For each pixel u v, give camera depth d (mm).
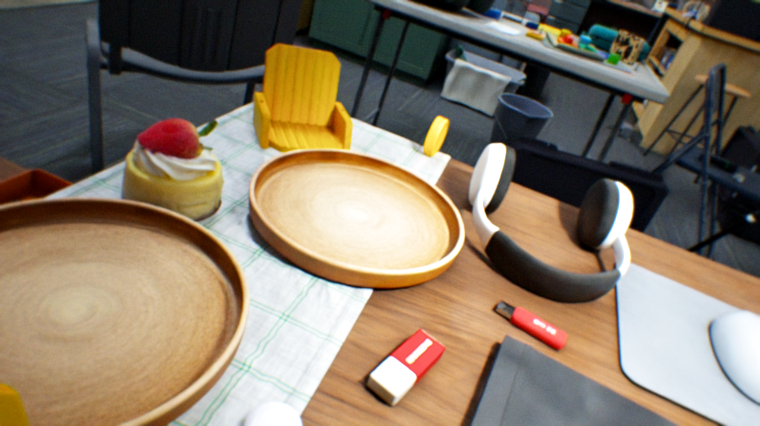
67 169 1652
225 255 359
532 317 411
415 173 539
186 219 375
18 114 1850
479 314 410
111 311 306
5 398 174
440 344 353
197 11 1225
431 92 3428
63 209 361
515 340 377
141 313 311
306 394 303
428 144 621
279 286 374
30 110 1895
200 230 371
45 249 334
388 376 317
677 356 427
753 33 3136
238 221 427
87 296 311
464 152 2683
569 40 1662
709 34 3204
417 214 499
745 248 2599
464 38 1684
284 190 473
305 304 365
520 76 3461
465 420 319
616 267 496
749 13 3100
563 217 604
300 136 577
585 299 454
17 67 2154
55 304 300
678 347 438
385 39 3375
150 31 1234
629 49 1782
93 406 255
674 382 397
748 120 3382
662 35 4370
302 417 291
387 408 311
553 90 4434
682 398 384
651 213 1720
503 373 345
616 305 473
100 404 257
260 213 407
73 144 1782
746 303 545
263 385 300
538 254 515
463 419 319
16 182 545
